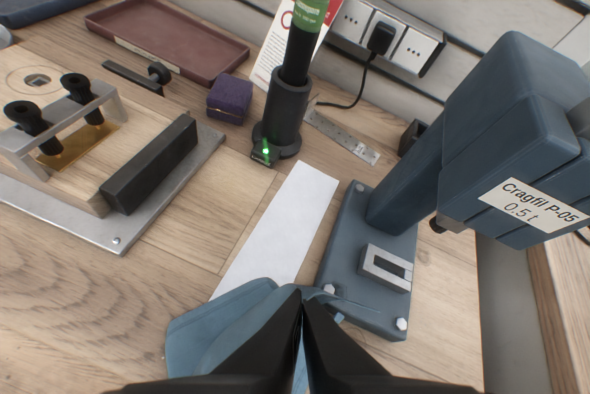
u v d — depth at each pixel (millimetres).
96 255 273
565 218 145
